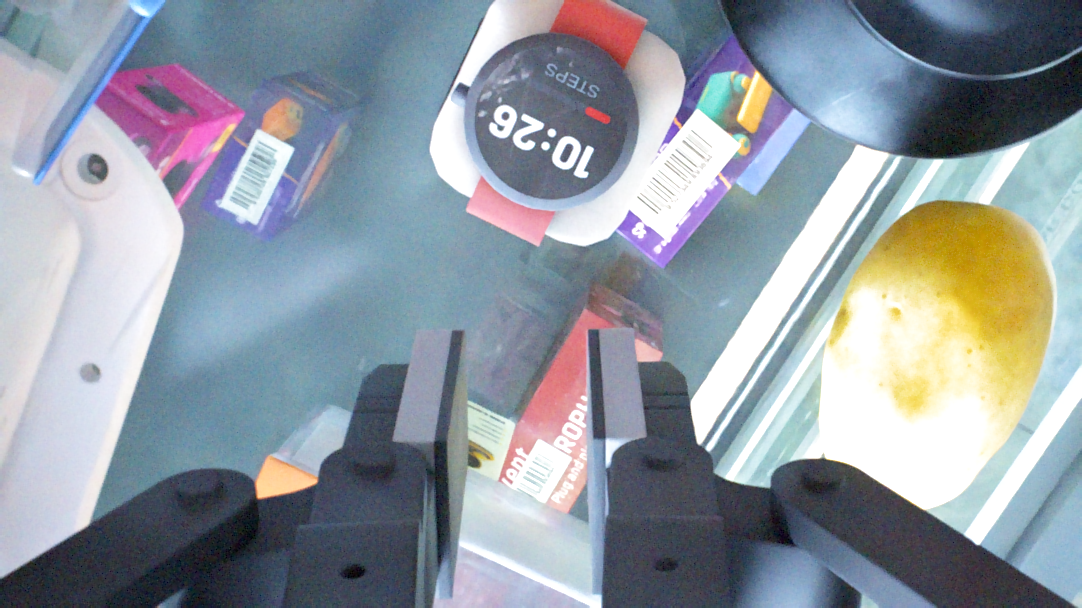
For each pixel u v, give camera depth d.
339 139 0.808
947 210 0.379
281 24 0.840
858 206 0.867
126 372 0.405
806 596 0.164
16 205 0.373
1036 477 0.445
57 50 0.839
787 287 0.874
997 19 0.334
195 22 0.838
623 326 0.797
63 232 0.385
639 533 0.145
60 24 0.309
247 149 0.747
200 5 0.836
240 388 0.876
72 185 0.396
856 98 0.384
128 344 0.403
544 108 0.357
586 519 0.896
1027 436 1.418
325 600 0.132
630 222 0.547
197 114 0.580
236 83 0.845
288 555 0.159
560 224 0.377
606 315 0.799
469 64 0.373
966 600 0.144
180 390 0.875
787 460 1.415
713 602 0.134
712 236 0.868
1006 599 0.145
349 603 0.132
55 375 0.403
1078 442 0.444
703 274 0.872
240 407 0.878
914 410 0.371
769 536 0.164
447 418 0.180
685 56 0.849
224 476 0.163
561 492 0.804
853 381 0.378
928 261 0.372
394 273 0.867
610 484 0.164
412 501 0.159
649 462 0.167
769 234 0.869
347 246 0.863
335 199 0.858
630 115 0.358
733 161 0.544
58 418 0.406
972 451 0.379
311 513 0.156
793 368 0.862
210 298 0.866
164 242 0.399
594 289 0.844
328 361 0.875
